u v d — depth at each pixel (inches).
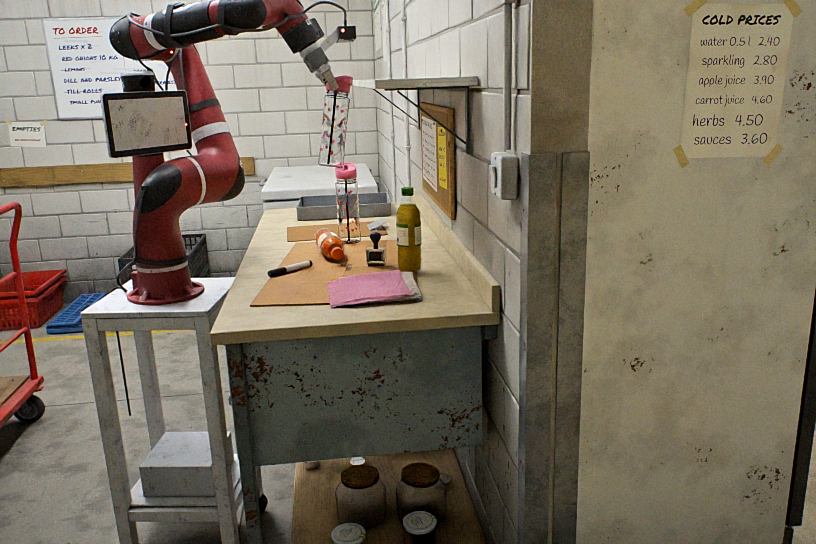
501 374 59.00
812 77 55.37
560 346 50.11
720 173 56.59
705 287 59.14
